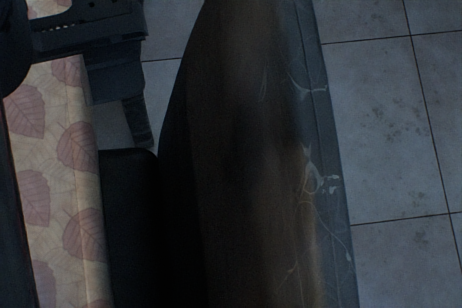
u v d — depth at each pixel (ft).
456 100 5.244
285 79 1.918
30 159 2.400
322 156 1.853
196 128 2.562
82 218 2.365
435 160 5.125
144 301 3.291
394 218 5.006
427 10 5.399
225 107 2.256
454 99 5.244
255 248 2.045
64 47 1.674
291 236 1.870
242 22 2.101
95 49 1.683
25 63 1.591
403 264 4.934
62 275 2.318
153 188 3.427
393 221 5.000
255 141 2.040
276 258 1.926
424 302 4.882
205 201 2.496
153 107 5.082
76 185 2.390
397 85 5.241
